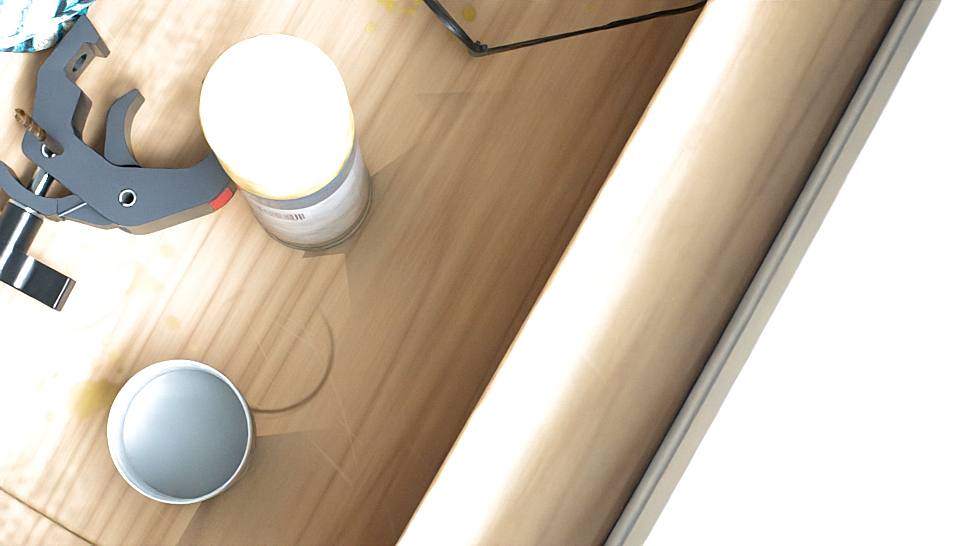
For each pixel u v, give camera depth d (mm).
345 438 896
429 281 904
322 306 903
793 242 594
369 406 897
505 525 625
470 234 907
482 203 909
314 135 708
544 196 909
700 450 535
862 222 542
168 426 879
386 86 915
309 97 710
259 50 712
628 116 914
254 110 709
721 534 531
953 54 547
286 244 902
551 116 914
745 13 646
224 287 903
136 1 919
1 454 893
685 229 637
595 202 639
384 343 901
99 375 898
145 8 919
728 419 535
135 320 901
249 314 902
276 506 892
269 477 893
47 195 908
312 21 918
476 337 901
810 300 539
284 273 904
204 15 918
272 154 707
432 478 894
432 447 895
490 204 909
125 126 891
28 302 902
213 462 877
